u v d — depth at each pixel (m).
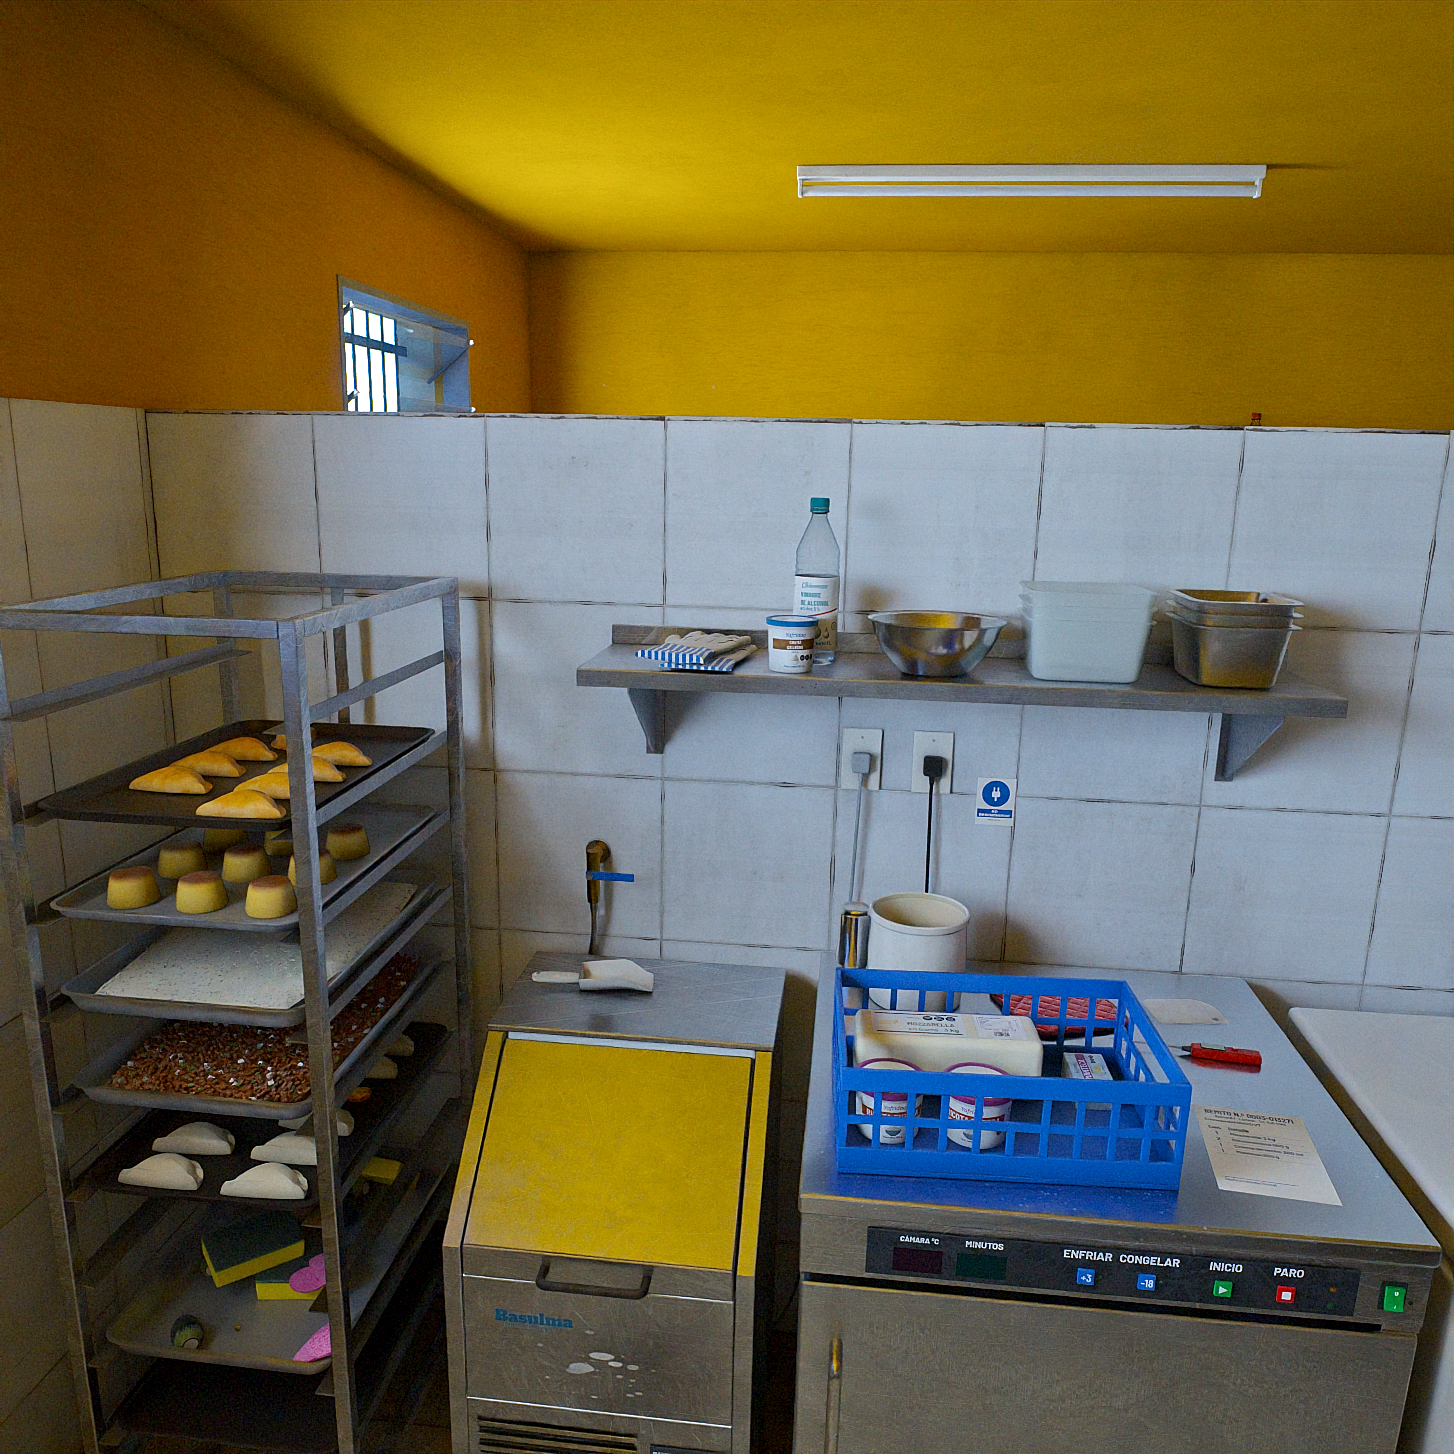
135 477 2.130
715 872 2.224
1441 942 2.090
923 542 2.036
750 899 2.228
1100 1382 1.468
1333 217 3.602
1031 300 4.338
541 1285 1.720
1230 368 4.311
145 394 2.155
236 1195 1.750
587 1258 1.749
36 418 1.865
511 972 2.325
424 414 2.087
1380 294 4.193
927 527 2.029
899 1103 1.533
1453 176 3.074
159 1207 1.961
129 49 2.055
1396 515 1.934
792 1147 2.341
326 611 1.576
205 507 2.176
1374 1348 1.412
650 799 2.205
